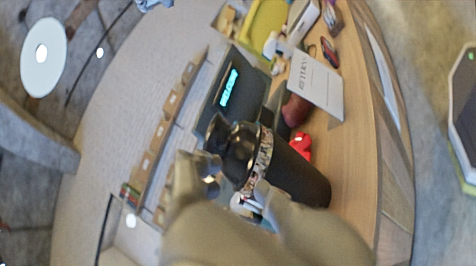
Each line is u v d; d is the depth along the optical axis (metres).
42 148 0.581
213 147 0.215
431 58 0.360
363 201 0.174
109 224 3.028
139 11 2.130
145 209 1.647
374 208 0.149
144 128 1.905
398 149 0.308
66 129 1.172
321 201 0.234
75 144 1.373
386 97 0.324
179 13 2.608
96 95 1.690
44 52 0.226
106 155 1.589
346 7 0.358
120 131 1.753
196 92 2.315
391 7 0.770
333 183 0.255
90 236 1.176
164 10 2.516
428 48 0.381
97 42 1.418
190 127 2.150
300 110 0.409
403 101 0.574
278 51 0.624
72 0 0.676
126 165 1.686
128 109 1.872
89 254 1.079
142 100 1.983
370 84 0.229
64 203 1.058
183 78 2.083
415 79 0.523
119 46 1.990
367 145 0.200
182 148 2.036
